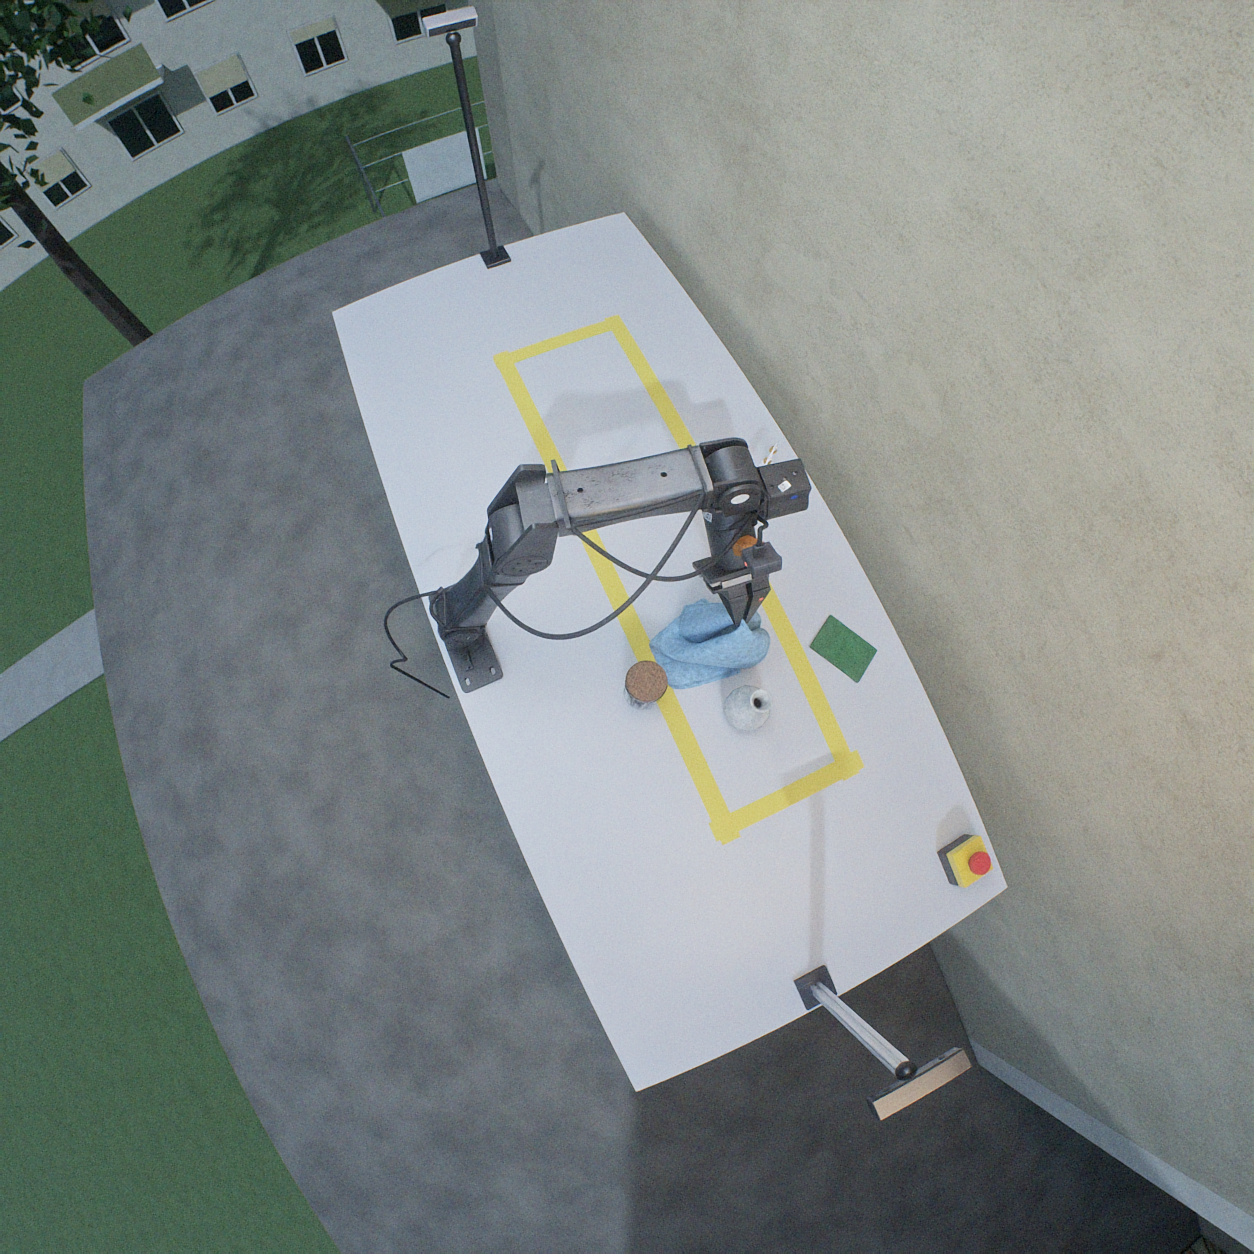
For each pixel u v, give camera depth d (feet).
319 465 6.191
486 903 5.164
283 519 6.041
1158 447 1.458
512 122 5.415
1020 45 1.080
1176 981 1.981
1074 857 2.633
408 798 5.380
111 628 5.763
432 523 3.423
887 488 3.132
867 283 2.437
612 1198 4.448
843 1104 4.659
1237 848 1.555
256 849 5.238
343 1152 4.510
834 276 2.622
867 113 1.795
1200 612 1.521
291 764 5.439
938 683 3.448
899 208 1.986
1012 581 2.476
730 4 1.952
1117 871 2.310
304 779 5.407
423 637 5.732
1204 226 0.950
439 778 5.425
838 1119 4.620
